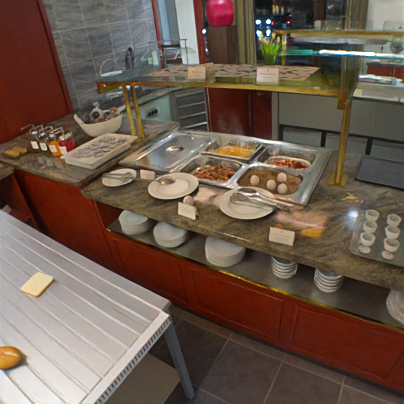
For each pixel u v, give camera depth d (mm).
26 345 858
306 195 1334
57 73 2567
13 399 719
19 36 2190
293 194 1346
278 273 1288
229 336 1709
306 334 1339
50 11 2347
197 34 4216
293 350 1461
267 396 1393
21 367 796
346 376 1424
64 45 2549
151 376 1316
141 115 2927
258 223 1212
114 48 3047
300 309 1266
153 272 1739
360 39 2652
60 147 1799
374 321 1087
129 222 1667
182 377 1258
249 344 1652
